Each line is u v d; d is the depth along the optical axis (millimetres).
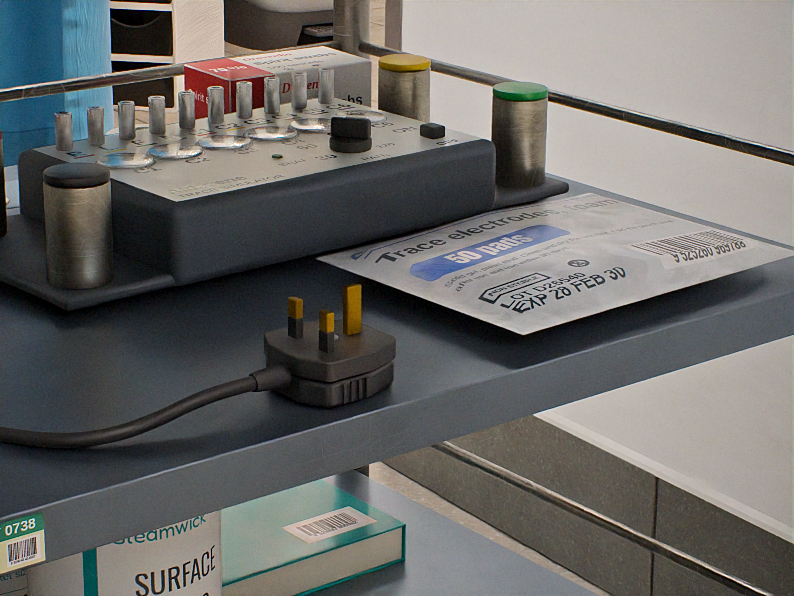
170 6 3227
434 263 999
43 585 1050
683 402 1558
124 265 1009
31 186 1081
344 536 1285
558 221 1061
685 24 1484
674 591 1596
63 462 800
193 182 1025
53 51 2501
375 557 1298
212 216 998
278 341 871
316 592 1268
